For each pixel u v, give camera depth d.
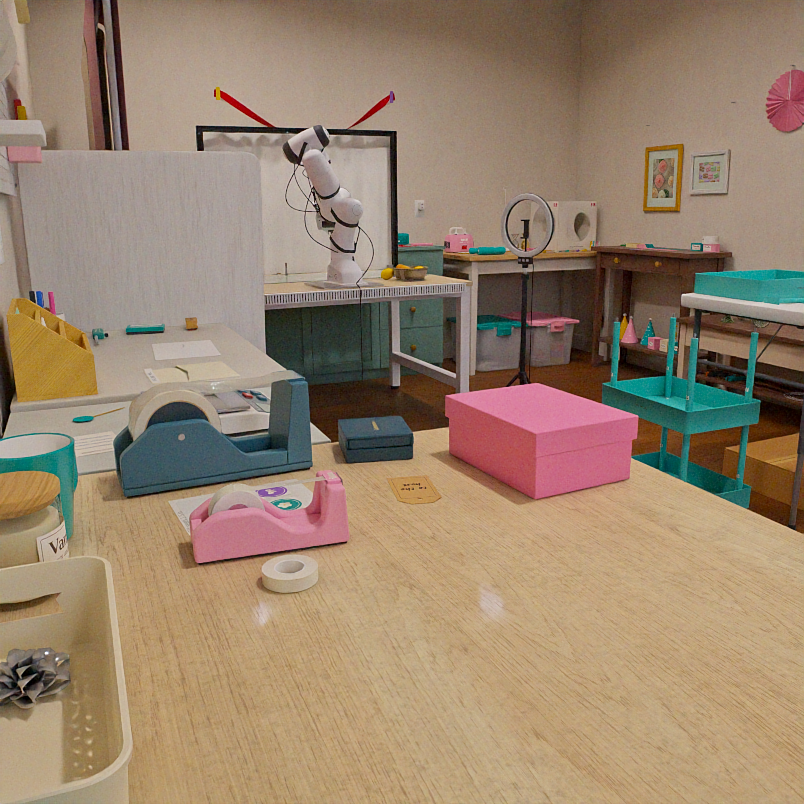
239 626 0.607
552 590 0.658
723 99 4.260
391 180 4.328
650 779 0.437
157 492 0.892
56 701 0.506
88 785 0.336
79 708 0.499
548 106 5.381
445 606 0.634
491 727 0.484
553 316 5.347
